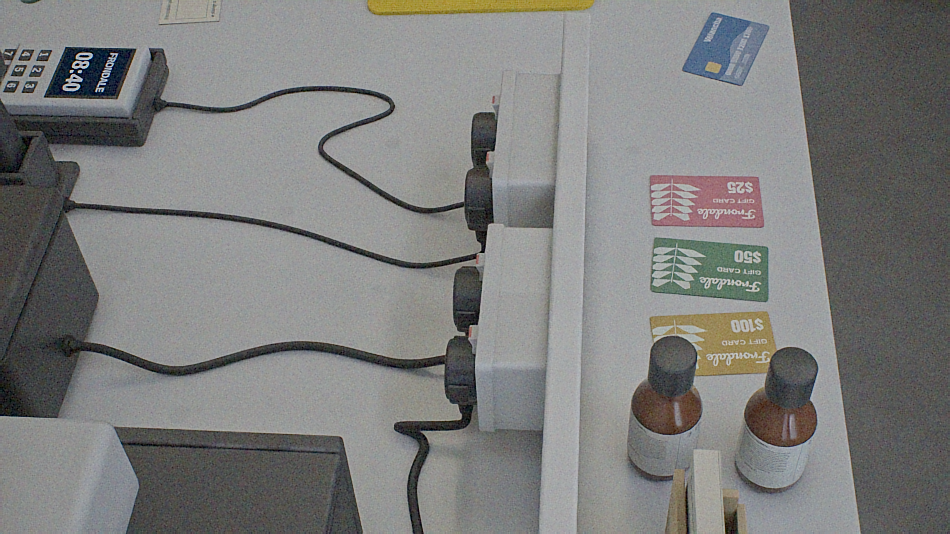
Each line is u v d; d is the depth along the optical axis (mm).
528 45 1118
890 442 1885
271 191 1012
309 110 1073
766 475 798
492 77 1092
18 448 655
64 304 871
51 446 655
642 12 1142
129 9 1172
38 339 831
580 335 743
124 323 930
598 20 1137
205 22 1156
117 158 1043
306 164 1031
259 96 1087
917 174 2240
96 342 919
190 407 879
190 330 923
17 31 1157
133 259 970
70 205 999
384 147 1041
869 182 2232
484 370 741
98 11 1172
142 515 697
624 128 1045
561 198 814
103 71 1054
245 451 722
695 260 947
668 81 1080
